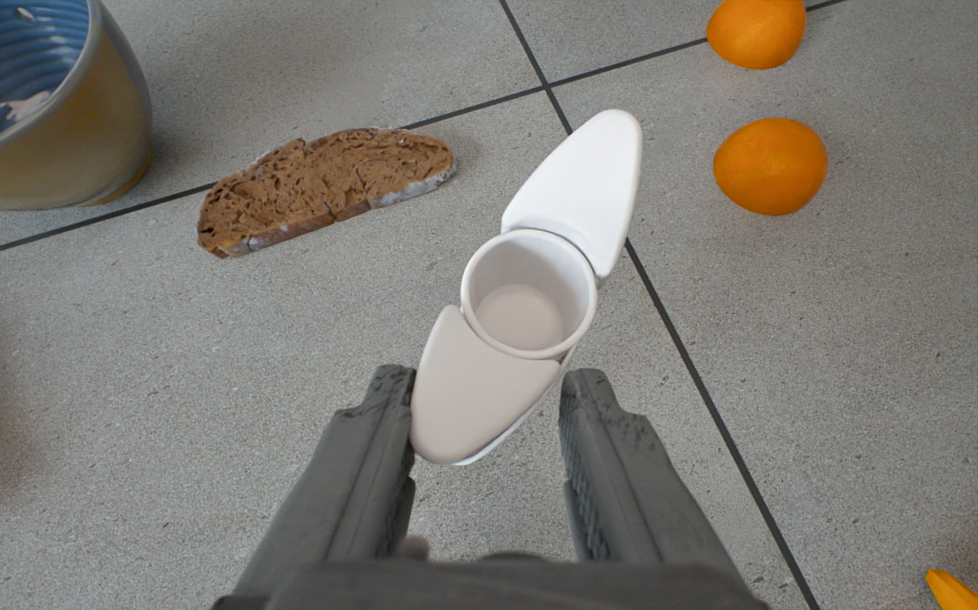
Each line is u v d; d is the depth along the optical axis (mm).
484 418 106
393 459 82
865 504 232
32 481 243
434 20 352
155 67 340
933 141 306
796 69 329
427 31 348
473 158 308
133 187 305
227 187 285
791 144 267
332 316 272
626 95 324
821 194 294
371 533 67
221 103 328
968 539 226
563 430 119
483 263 145
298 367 262
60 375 262
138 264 285
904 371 255
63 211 299
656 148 308
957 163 300
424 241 287
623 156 126
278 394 256
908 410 248
